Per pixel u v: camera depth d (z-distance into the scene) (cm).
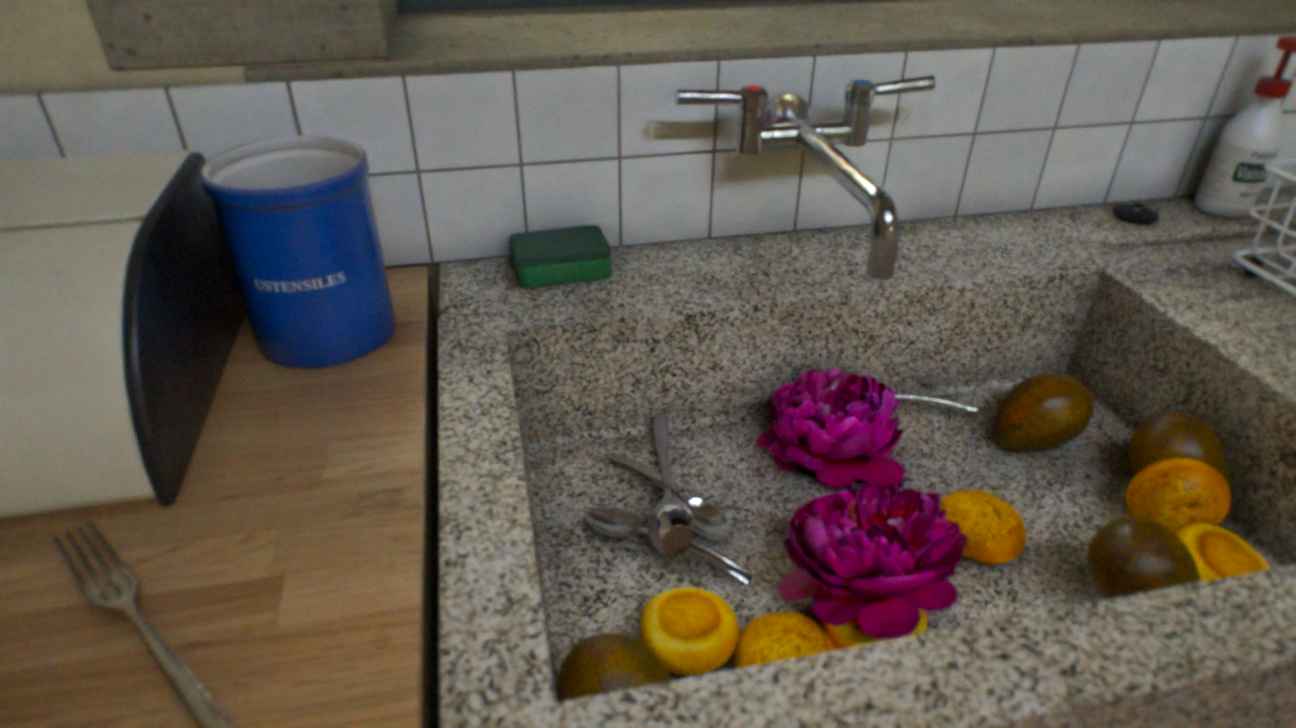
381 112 75.8
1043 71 87.9
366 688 44.1
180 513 54.8
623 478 77.2
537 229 85.5
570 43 80.7
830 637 60.1
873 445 72.8
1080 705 43.7
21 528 53.6
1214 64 92.0
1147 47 89.0
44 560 51.3
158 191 62.0
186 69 71.3
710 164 85.6
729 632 58.4
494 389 66.8
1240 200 94.7
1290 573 51.3
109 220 58.2
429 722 45.9
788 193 89.5
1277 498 68.4
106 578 50.2
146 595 49.1
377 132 76.7
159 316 56.4
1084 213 97.2
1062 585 67.0
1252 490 70.6
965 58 85.1
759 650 57.7
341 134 76.1
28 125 70.2
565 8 94.7
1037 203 97.4
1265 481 69.4
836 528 58.6
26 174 64.6
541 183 82.9
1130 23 90.5
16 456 52.0
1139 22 91.0
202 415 62.3
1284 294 82.8
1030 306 85.9
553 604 64.9
